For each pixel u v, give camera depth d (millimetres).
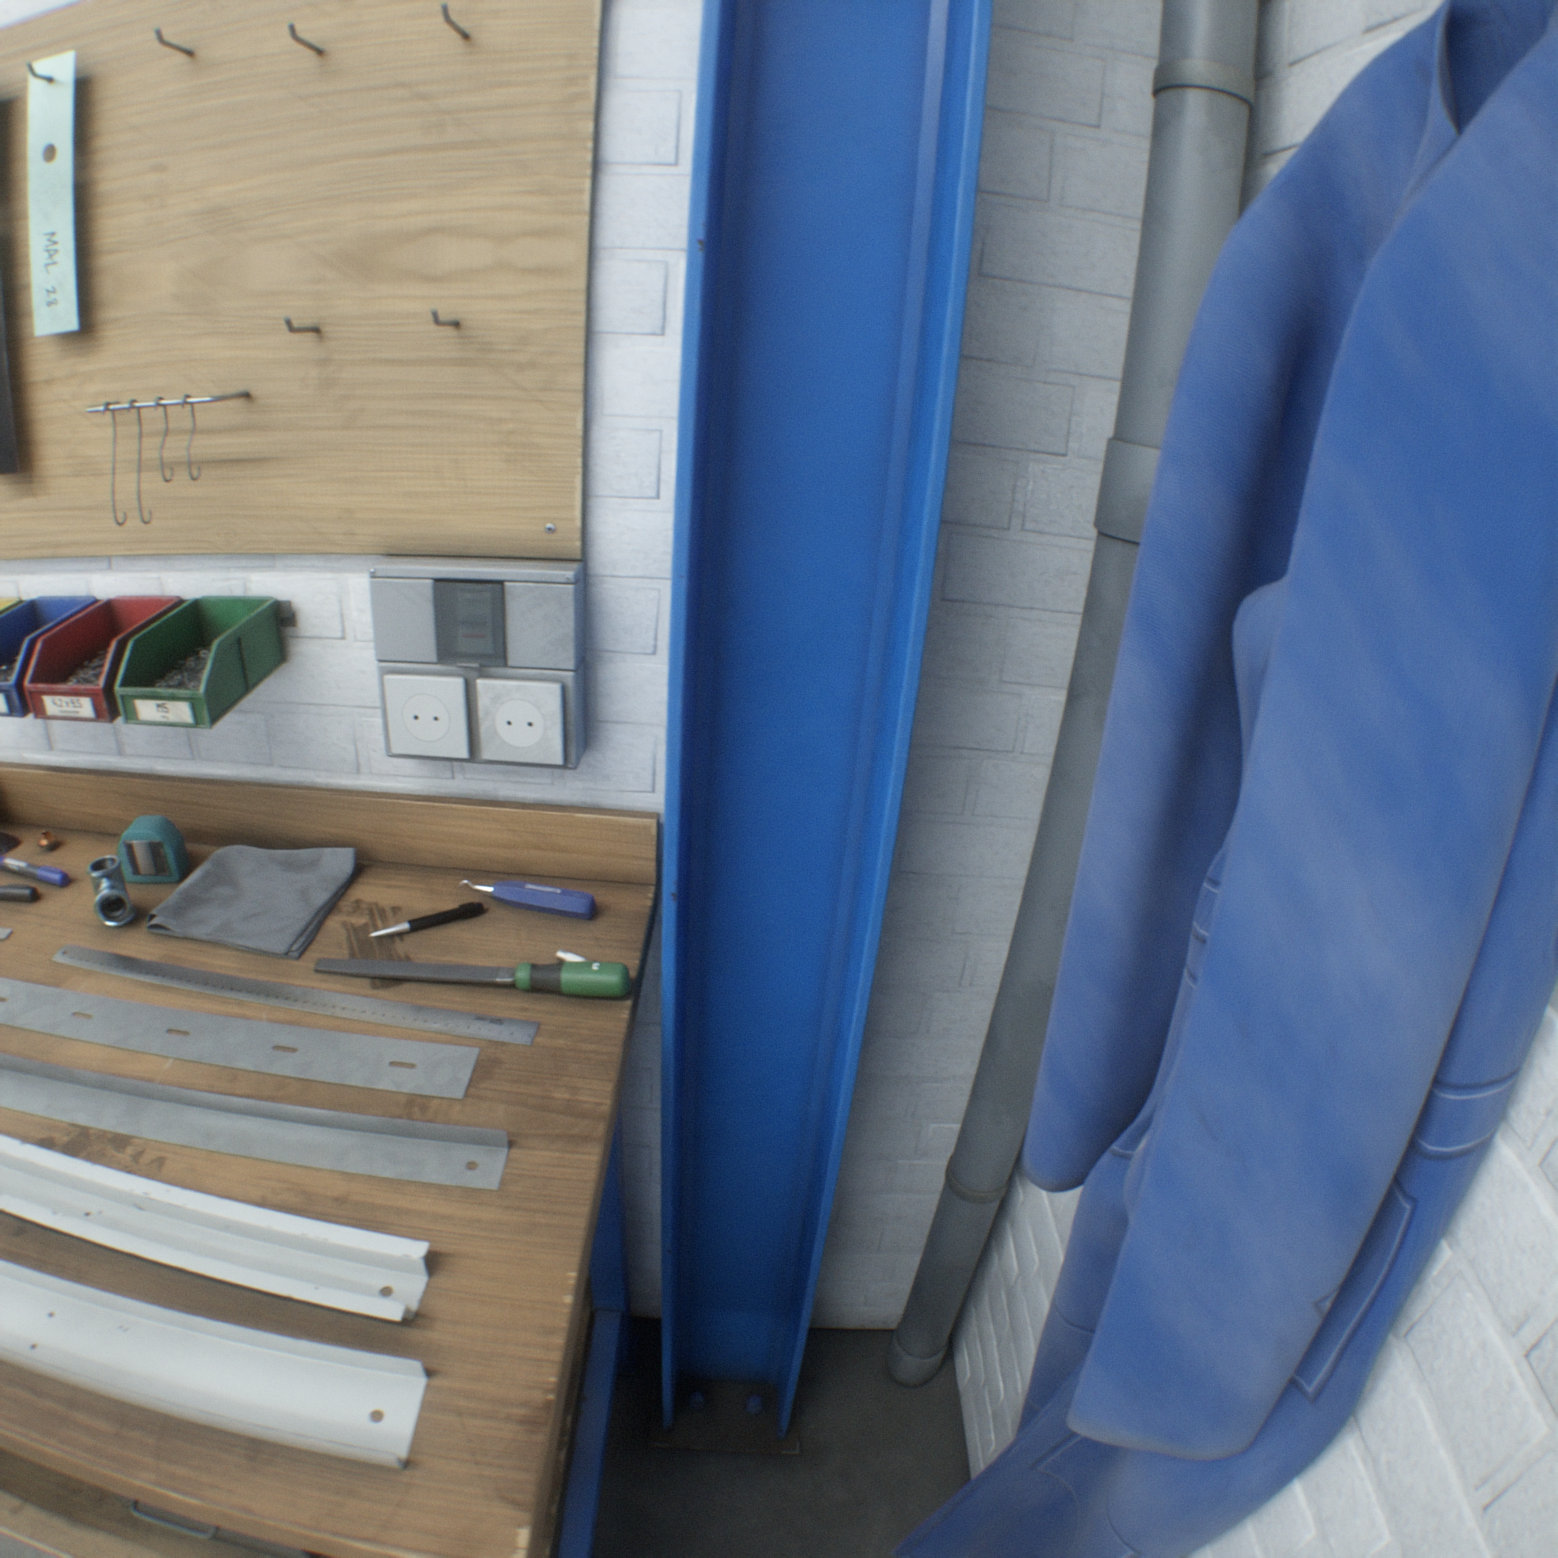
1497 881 322
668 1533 1092
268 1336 466
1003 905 1028
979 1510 819
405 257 715
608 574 867
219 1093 658
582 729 912
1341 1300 439
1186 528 439
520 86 649
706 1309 1221
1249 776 364
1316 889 360
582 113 661
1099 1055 604
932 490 621
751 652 782
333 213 694
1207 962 393
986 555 849
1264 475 429
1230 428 409
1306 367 406
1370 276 288
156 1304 484
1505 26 274
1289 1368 439
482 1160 638
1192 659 469
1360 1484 416
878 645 774
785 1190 1090
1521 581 280
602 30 635
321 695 927
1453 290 273
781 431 698
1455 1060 361
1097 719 809
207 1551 810
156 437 782
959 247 545
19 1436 378
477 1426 456
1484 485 286
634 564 862
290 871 937
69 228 659
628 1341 1306
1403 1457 387
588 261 722
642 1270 1359
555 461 802
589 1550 927
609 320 758
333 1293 500
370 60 631
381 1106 673
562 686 856
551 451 797
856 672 788
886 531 731
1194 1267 434
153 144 650
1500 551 286
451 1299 532
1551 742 304
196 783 947
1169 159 600
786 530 734
